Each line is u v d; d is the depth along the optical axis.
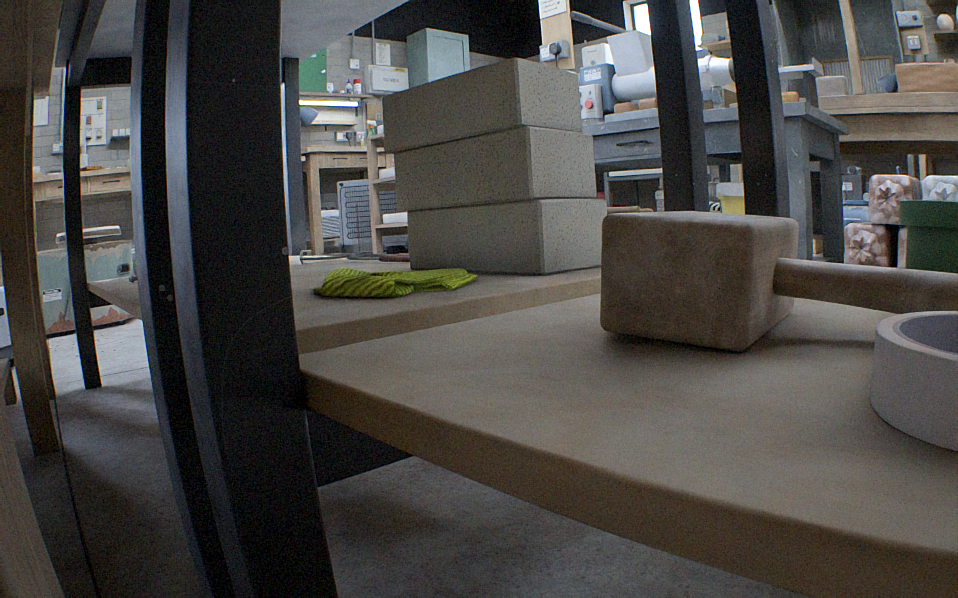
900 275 0.229
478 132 0.640
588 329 0.320
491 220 0.650
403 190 0.749
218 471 0.241
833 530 0.100
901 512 0.099
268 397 0.246
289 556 0.255
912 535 0.090
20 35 0.499
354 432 0.284
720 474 0.133
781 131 0.610
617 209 2.865
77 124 1.092
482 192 0.651
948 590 0.079
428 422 0.195
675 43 0.659
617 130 2.003
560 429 0.174
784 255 0.286
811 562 0.103
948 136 1.602
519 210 0.618
